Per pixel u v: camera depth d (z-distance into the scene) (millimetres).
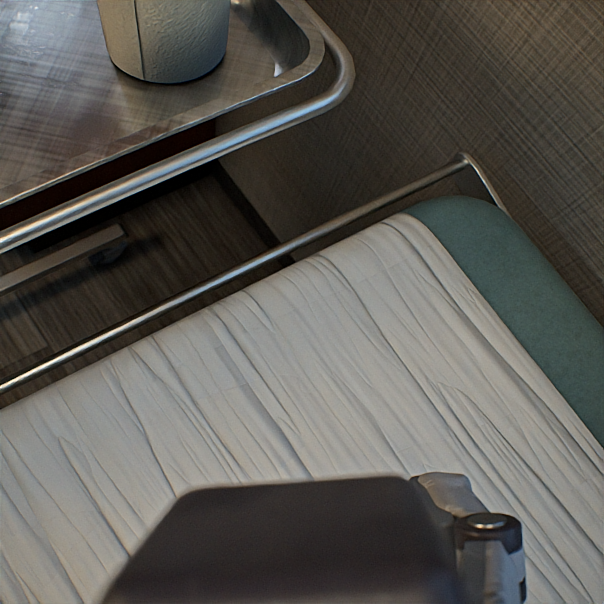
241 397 406
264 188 1114
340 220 481
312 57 315
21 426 384
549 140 491
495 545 109
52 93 318
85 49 328
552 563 400
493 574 97
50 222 285
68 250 1119
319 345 422
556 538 405
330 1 624
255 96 304
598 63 411
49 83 320
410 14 538
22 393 1153
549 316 454
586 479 419
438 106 583
